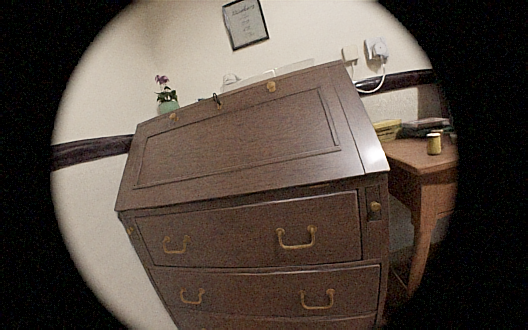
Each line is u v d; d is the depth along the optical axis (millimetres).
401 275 688
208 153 488
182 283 550
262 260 455
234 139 478
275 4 685
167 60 849
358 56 646
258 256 455
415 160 341
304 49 707
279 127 447
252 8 696
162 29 816
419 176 333
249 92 535
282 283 459
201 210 465
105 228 513
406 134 573
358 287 412
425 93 631
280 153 416
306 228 407
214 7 740
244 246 457
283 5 679
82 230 440
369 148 353
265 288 476
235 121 504
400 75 631
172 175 499
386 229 365
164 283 574
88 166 496
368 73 672
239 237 454
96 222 489
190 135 542
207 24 766
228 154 464
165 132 590
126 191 539
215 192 430
